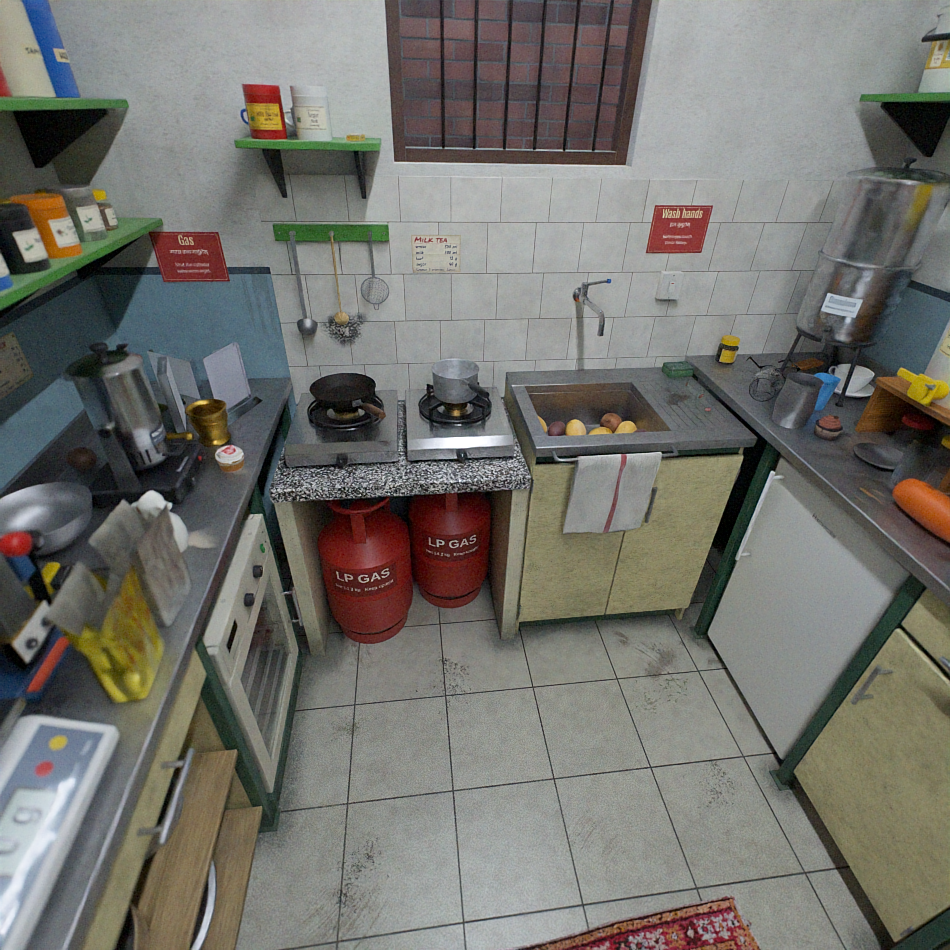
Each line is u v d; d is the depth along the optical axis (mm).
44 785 675
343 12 1305
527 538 1694
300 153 1457
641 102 1494
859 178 1380
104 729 753
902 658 1148
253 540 1380
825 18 1432
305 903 1318
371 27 1327
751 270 1794
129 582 801
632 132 1561
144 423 1166
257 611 1382
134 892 998
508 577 1785
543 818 1485
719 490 1678
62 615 733
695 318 1868
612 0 1400
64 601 744
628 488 1533
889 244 1387
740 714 1755
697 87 1484
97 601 813
